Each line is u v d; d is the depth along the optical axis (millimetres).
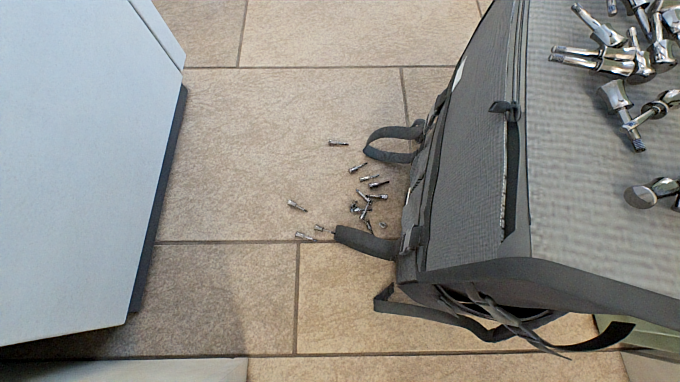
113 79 519
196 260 645
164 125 673
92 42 475
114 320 515
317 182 718
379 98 814
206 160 738
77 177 445
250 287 625
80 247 448
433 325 600
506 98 242
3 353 576
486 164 243
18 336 360
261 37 897
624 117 197
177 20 922
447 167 332
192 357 579
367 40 896
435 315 583
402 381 563
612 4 238
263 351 580
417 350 584
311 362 574
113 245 515
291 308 610
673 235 168
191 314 605
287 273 637
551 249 174
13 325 354
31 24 379
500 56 274
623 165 191
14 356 574
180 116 761
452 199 294
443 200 322
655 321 155
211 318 602
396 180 722
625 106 196
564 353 583
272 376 565
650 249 166
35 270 381
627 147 198
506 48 268
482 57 321
